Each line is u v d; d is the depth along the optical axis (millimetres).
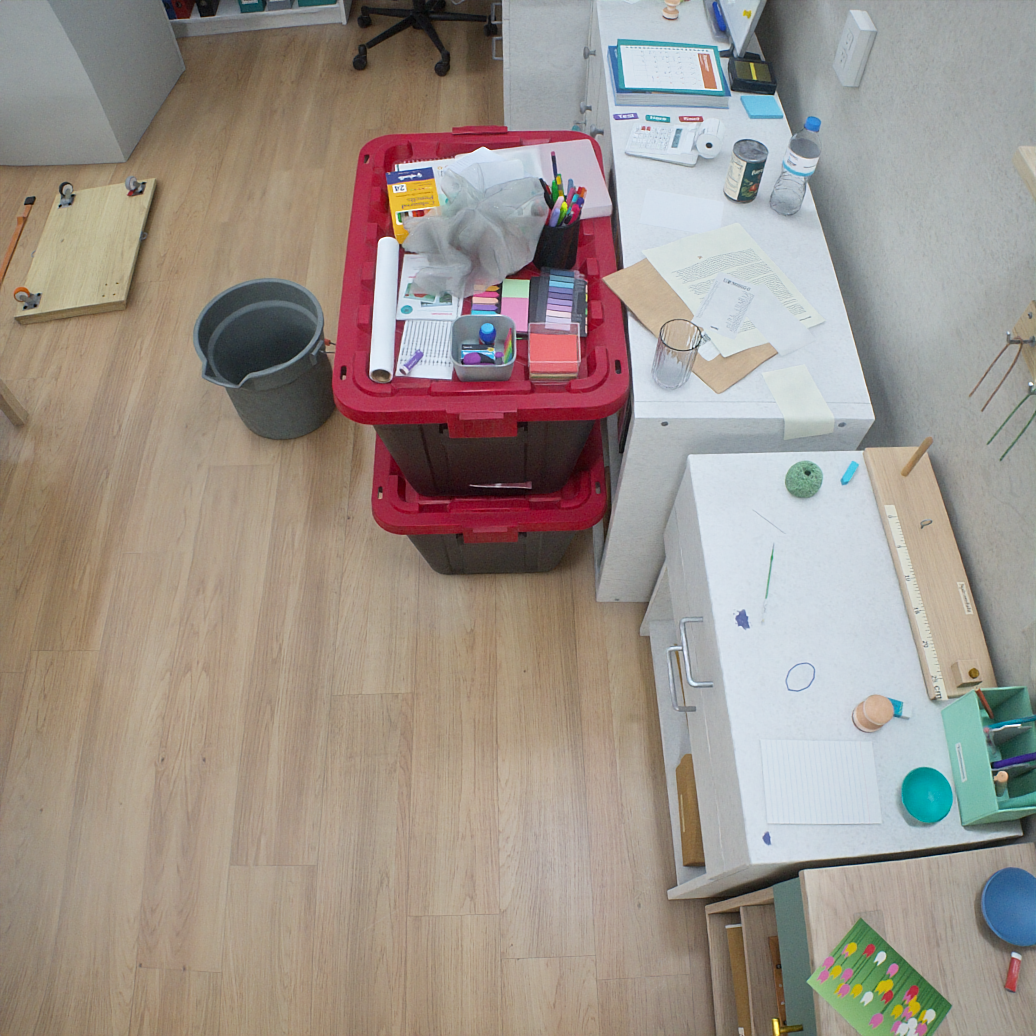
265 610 1907
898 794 991
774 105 1653
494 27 3044
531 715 1788
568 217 1297
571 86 2314
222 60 3051
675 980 1533
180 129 2819
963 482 1152
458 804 1697
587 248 1429
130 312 2368
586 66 2255
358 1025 1490
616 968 1546
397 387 1290
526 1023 1496
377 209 1475
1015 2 954
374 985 1528
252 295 2040
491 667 1841
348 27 3149
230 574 1952
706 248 1428
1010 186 969
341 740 1760
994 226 1017
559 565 1966
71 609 1905
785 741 1021
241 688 1816
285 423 2073
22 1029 1470
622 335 1321
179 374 2251
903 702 1049
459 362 1304
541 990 1526
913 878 922
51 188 2680
